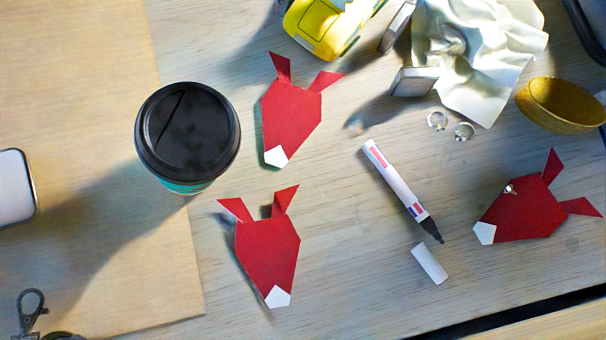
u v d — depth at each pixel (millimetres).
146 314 649
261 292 660
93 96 694
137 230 666
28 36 704
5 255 654
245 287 663
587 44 716
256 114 702
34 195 659
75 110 689
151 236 665
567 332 373
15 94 690
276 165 685
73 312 646
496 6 733
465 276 677
